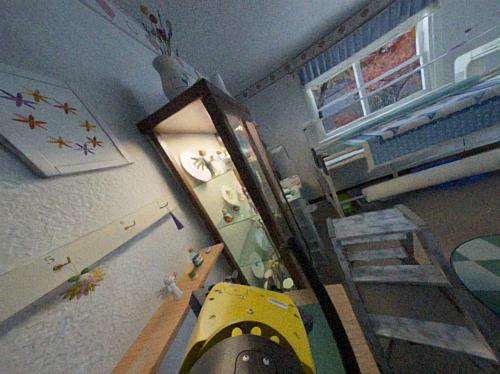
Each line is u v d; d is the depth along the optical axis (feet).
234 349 0.254
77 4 2.196
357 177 8.825
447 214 5.419
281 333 0.333
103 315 1.295
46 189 1.276
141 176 1.939
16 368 1.015
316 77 7.409
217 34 4.165
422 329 2.735
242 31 4.481
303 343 0.384
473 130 4.764
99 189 1.532
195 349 0.335
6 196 1.144
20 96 1.353
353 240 3.740
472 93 4.927
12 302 1.013
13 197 1.161
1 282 1.006
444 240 4.728
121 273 1.453
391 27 6.611
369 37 6.675
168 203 2.072
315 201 9.653
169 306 1.546
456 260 4.212
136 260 1.580
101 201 1.510
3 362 0.995
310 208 9.157
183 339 1.737
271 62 6.951
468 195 5.806
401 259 4.107
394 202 6.825
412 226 2.623
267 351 0.255
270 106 8.399
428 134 4.915
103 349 1.256
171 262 1.882
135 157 1.966
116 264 1.444
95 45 2.144
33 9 1.760
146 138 2.222
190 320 1.862
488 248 4.247
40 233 1.184
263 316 0.427
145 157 2.090
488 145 7.559
